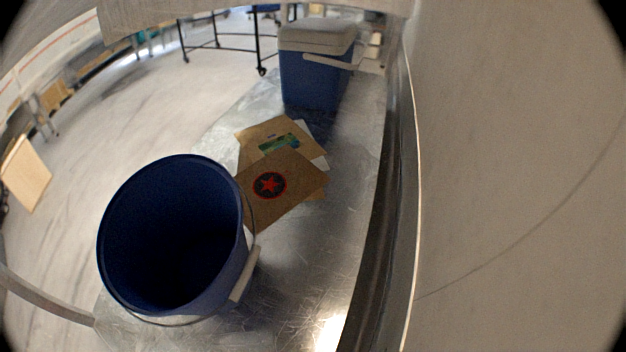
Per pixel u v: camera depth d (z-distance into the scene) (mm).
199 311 279
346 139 779
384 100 977
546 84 105
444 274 272
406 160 722
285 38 672
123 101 1519
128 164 987
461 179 302
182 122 1211
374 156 731
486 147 235
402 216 599
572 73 63
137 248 344
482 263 189
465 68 316
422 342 243
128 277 275
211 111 1274
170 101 1400
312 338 396
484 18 212
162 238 426
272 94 971
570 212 77
